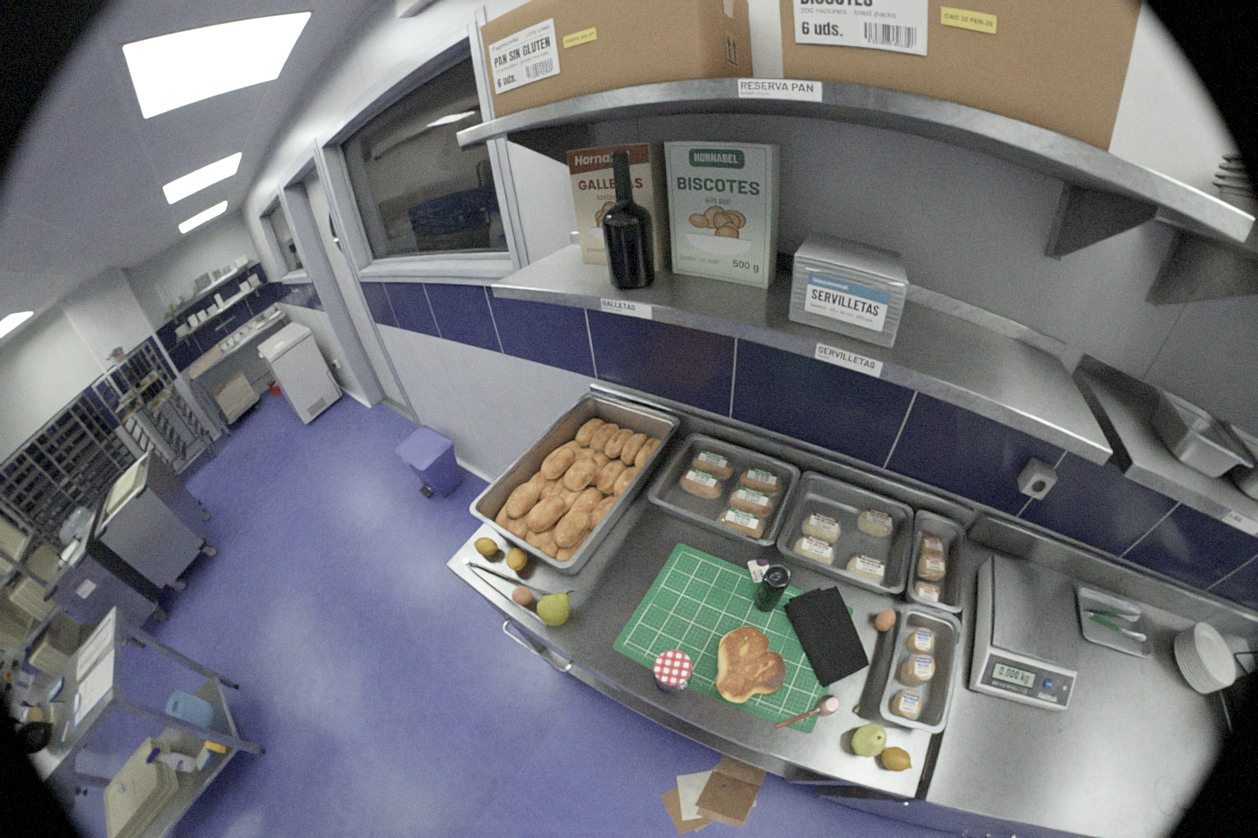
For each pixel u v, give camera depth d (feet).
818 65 0.901
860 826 2.611
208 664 4.227
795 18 0.801
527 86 1.511
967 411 2.128
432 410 7.515
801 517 3.038
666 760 3.821
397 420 9.771
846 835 2.576
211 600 5.398
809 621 2.340
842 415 2.838
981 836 1.567
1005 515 2.279
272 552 6.551
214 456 9.677
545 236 3.319
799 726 1.835
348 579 6.099
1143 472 0.770
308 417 10.126
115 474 6.474
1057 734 1.110
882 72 0.791
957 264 1.658
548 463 3.427
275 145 4.894
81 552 2.859
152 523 4.611
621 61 1.240
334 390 10.777
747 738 1.853
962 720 1.511
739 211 1.895
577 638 2.506
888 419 2.600
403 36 2.272
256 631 5.017
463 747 3.982
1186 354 0.746
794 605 2.443
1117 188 0.488
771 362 2.940
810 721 1.842
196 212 6.041
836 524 2.758
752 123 1.848
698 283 2.228
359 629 5.325
